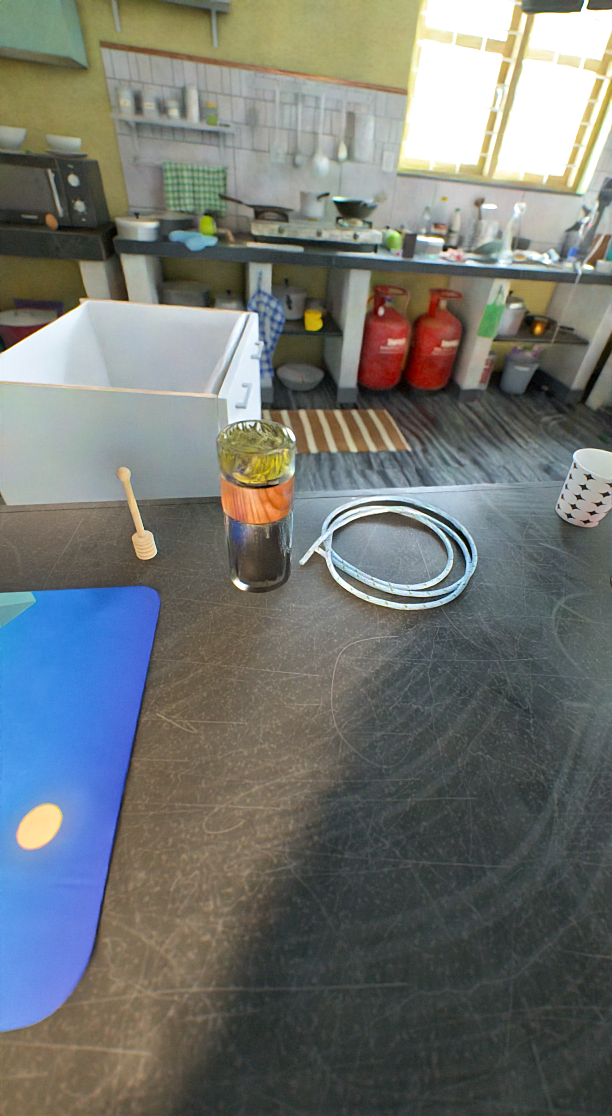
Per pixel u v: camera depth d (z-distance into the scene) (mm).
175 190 2315
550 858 282
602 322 2765
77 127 2141
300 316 2673
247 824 282
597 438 2692
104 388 763
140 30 1977
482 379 3120
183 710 336
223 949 236
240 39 2054
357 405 2755
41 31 1730
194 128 2219
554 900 266
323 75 2188
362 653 390
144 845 269
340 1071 208
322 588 446
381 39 2144
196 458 858
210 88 2136
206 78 2111
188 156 2285
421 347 2734
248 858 268
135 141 2201
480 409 2880
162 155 2262
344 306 2462
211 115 2141
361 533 520
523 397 3116
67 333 1084
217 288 2723
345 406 2727
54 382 1036
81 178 1961
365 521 538
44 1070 201
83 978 224
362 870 269
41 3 1685
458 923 253
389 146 2419
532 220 2809
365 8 2066
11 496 901
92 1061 204
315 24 2069
